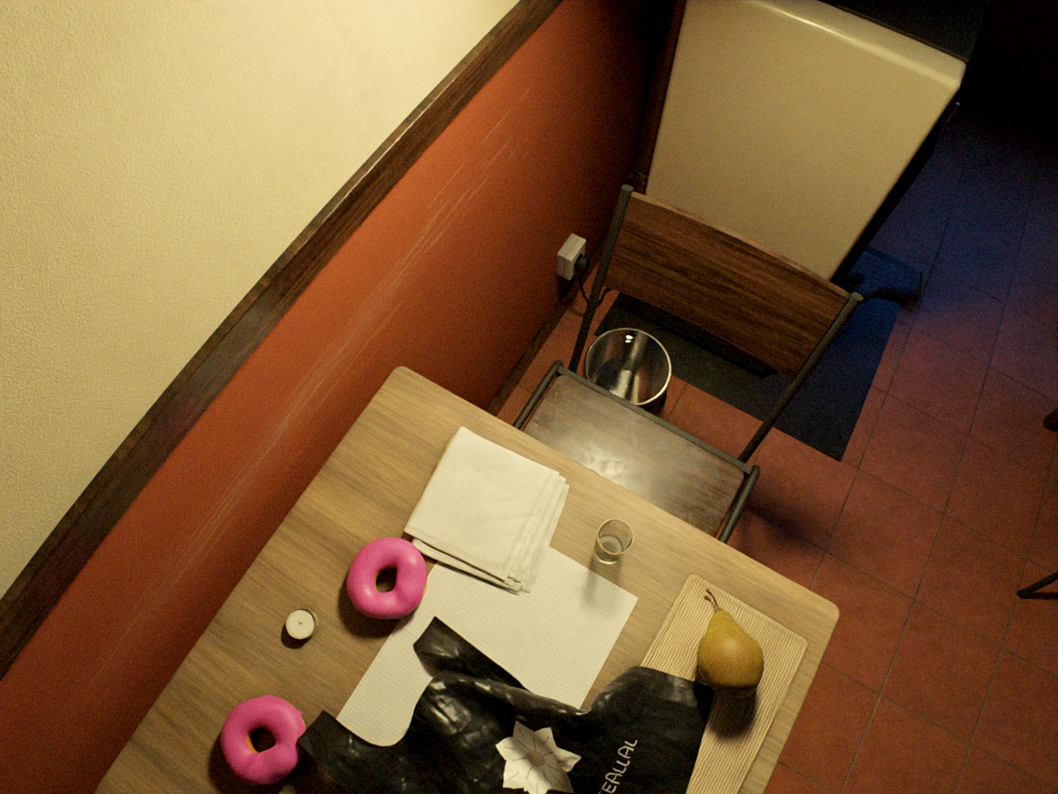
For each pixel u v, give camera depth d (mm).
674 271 1041
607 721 725
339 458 914
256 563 855
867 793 1371
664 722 759
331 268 755
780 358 1038
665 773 740
